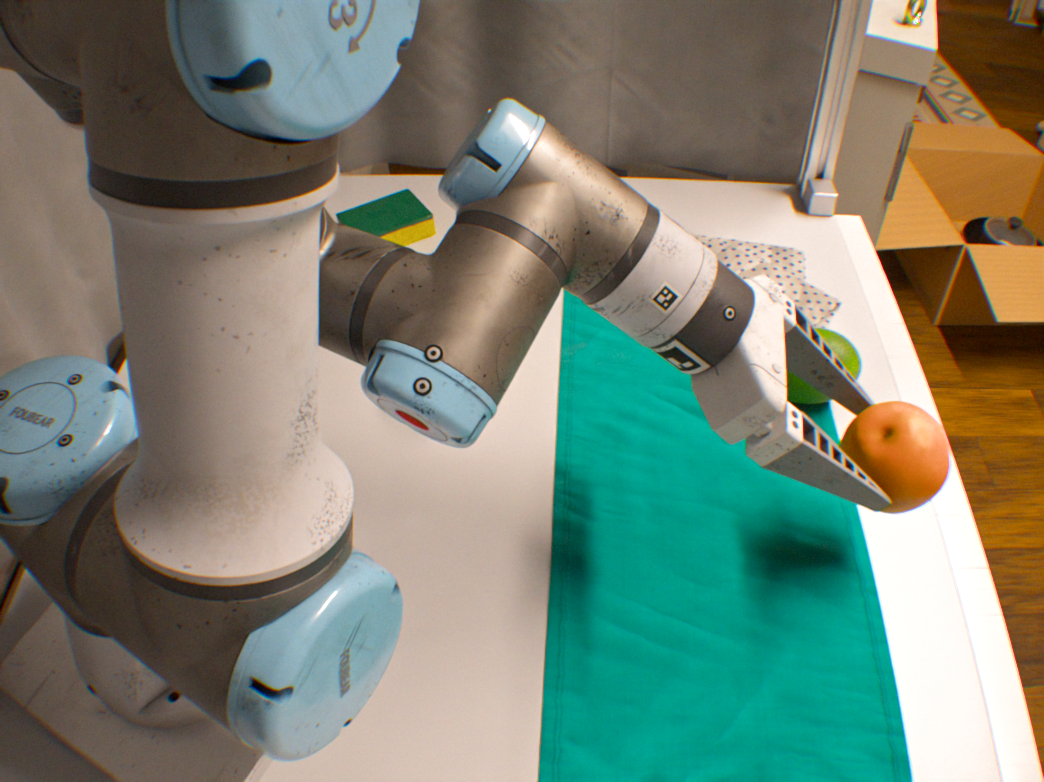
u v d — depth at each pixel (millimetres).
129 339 240
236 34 166
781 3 713
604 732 456
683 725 456
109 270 680
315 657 288
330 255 390
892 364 660
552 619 509
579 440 609
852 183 1093
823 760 435
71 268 634
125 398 354
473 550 547
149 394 244
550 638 500
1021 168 2125
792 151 833
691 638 495
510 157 375
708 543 543
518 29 754
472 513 568
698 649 490
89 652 413
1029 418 1746
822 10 721
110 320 697
